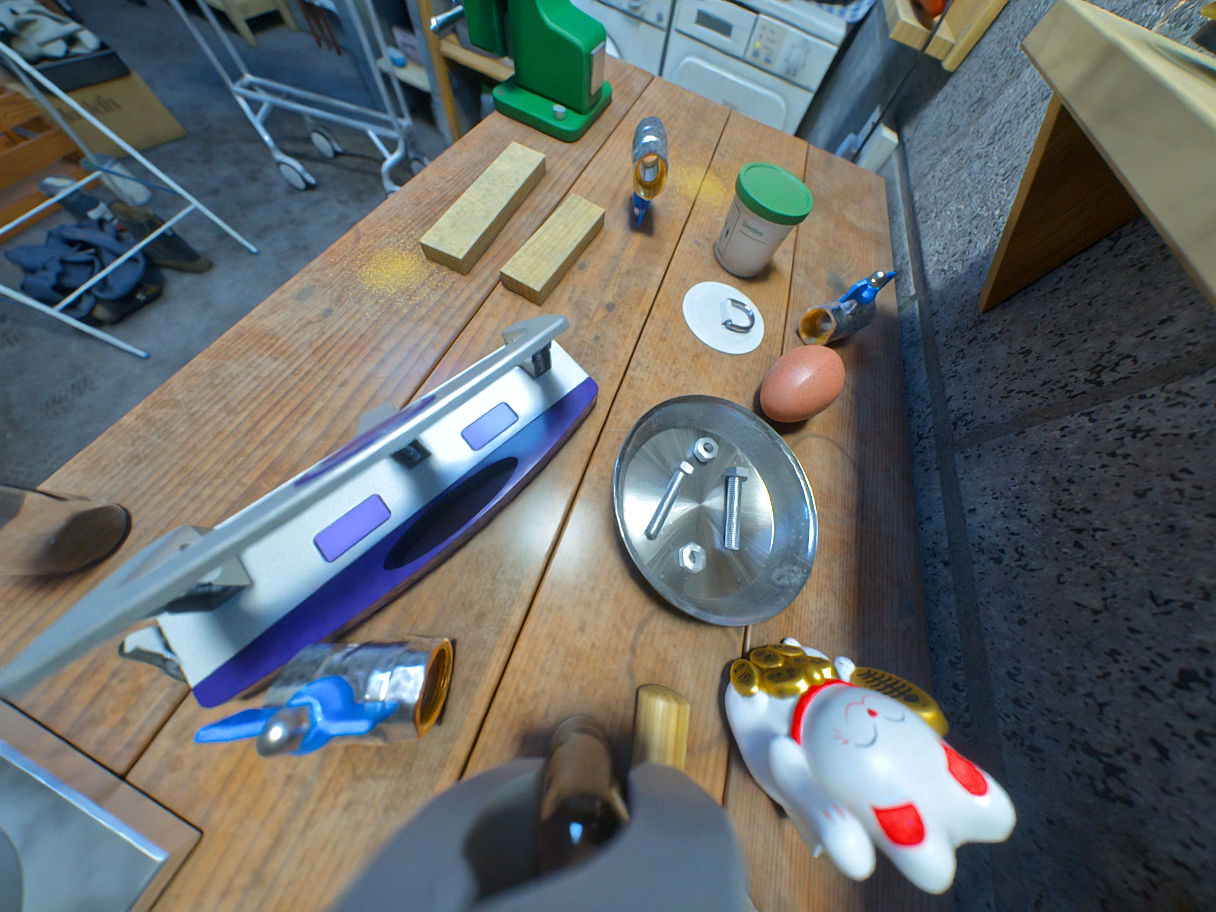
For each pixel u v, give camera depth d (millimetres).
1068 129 183
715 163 428
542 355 212
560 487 217
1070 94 156
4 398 931
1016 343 241
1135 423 171
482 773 91
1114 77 140
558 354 236
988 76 372
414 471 186
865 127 589
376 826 142
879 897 163
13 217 1116
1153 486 158
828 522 243
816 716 132
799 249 382
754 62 1025
